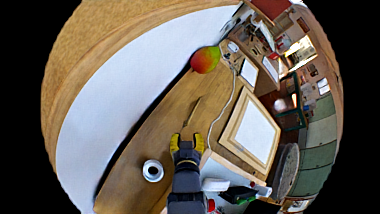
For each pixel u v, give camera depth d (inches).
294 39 86.88
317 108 79.28
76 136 2.84
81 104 2.66
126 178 10.54
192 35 9.15
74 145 2.75
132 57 4.35
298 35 74.96
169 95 15.59
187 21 5.95
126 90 6.07
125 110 7.92
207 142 15.11
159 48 6.09
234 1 6.58
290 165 25.24
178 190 4.73
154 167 12.39
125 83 5.41
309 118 91.37
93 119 4.03
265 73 36.27
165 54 7.65
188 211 3.31
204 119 16.53
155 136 13.54
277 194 19.13
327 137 41.07
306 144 77.33
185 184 5.12
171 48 7.71
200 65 15.13
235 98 19.82
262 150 18.81
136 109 10.63
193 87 17.26
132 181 10.72
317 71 79.63
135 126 15.26
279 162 25.08
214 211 9.62
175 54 9.60
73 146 2.66
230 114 18.46
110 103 5.06
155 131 13.71
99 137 5.58
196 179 5.43
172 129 14.55
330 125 40.74
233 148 16.50
